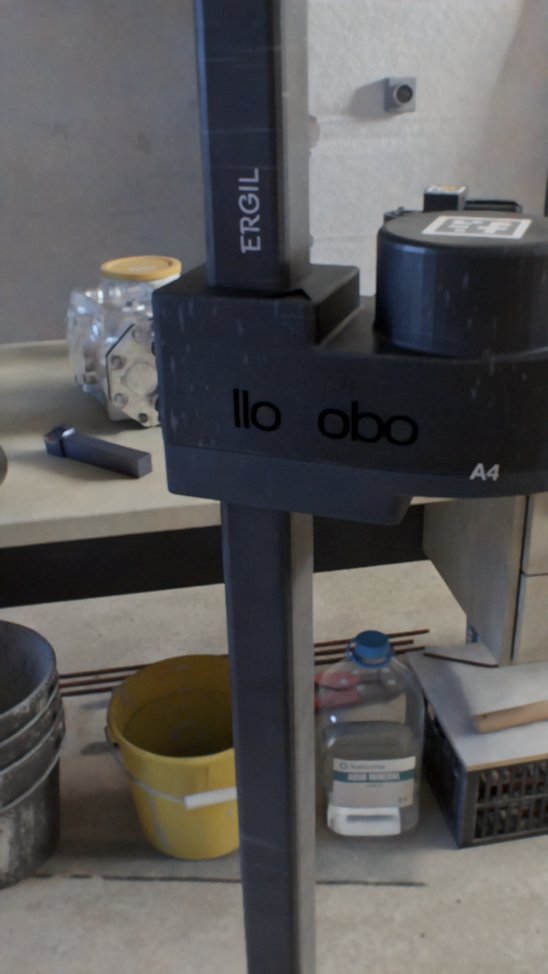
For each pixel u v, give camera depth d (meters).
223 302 0.400
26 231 2.587
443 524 1.530
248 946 0.597
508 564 1.277
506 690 1.597
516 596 1.300
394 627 2.094
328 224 2.262
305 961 0.601
